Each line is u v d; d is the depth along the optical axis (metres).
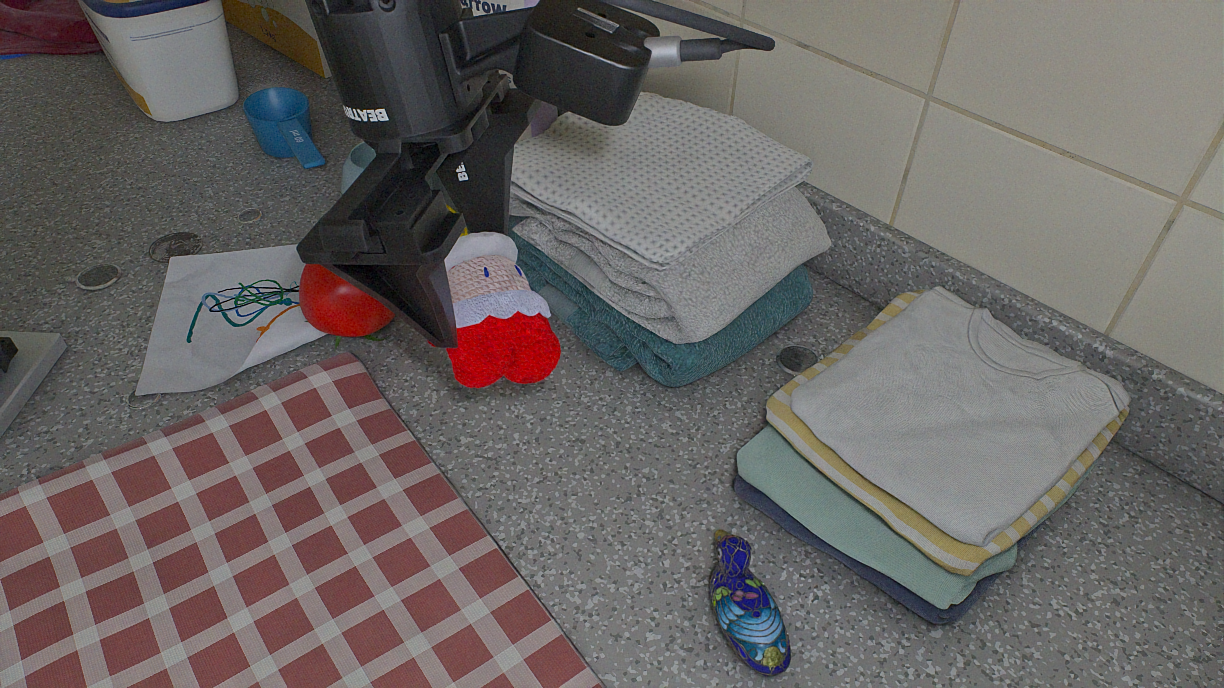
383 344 0.599
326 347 0.596
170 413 0.551
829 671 0.435
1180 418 0.507
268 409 0.533
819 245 0.577
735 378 0.581
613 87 0.319
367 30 0.320
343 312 0.551
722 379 0.580
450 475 0.519
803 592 0.466
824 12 0.572
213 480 0.504
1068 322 0.536
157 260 0.660
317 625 0.442
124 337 0.600
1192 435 0.506
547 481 0.517
